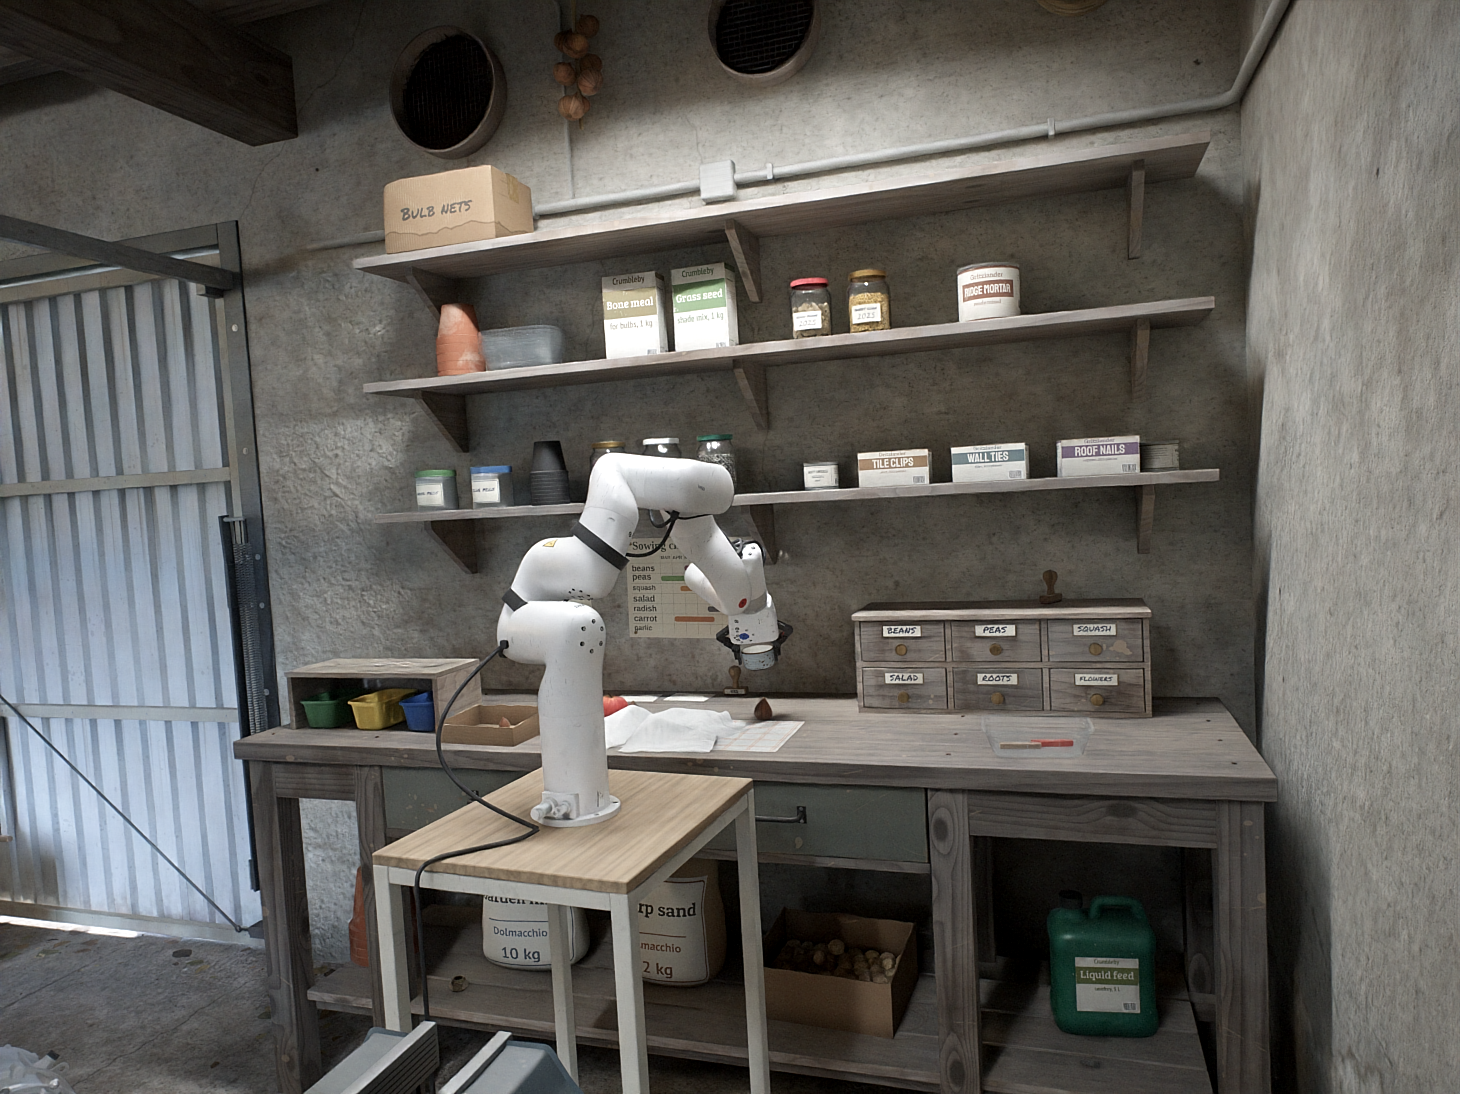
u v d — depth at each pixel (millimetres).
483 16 2495
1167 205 2044
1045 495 2162
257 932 2908
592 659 1414
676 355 2148
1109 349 2100
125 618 3081
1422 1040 1140
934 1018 1973
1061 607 2030
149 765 3121
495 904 2253
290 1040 2215
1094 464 1963
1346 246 1319
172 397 2985
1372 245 1213
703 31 2322
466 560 2566
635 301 2260
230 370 2816
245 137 2672
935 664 2047
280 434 2788
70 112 2938
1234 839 1577
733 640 2029
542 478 2343
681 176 2365
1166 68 2026
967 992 1730
